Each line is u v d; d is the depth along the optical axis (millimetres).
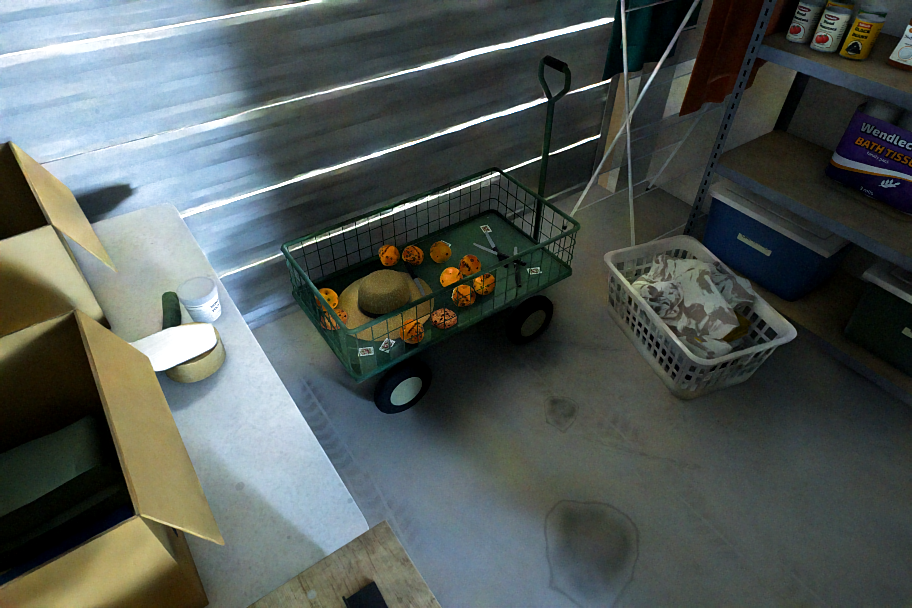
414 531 1602
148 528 617
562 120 2556
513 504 1665
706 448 1811
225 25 1556
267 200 1915
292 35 1677
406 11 1846
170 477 709
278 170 1889
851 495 1699
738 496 1692
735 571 1533
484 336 2158
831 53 1756
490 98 2247
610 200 2855
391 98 1987
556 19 2231
